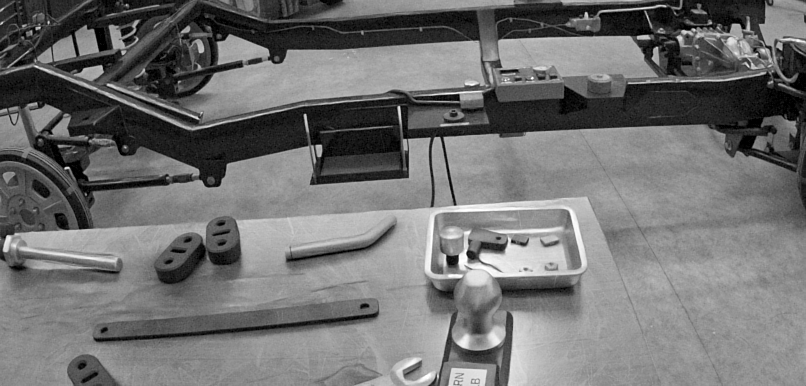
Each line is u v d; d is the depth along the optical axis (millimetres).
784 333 1679
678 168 2596
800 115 2268
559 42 4092
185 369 646
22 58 2405
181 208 2688
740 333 1728
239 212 2617
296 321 694
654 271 2043
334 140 2344
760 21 3130
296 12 5354
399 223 853
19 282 800
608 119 2292
